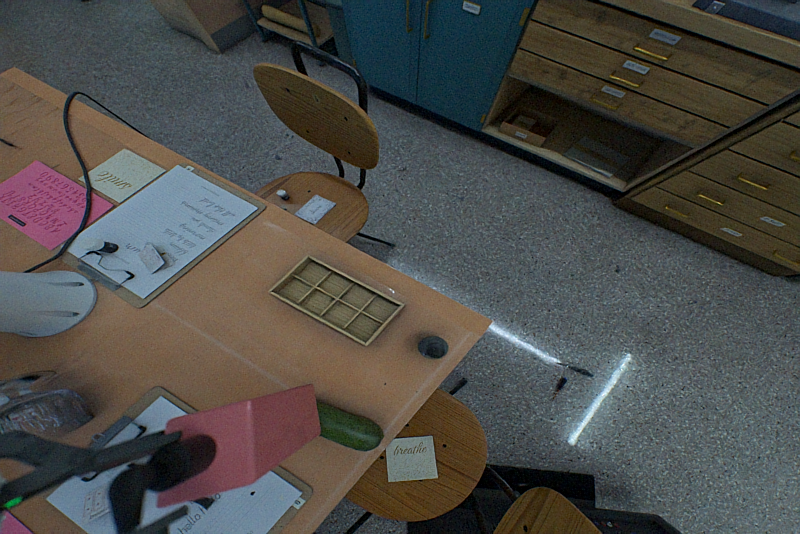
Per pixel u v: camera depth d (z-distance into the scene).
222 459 0.184
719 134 0.866
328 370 0.405
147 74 1.567
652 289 1.218
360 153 0.616
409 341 0.418
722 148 0.872
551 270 1.240
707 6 0.638
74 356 0.408
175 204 0.477
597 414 1.068
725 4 0.623
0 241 0.461
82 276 0.438
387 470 0.612
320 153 1.417
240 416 0.201
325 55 0.475
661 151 1.219
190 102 1.509
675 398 1.087
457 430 0.636
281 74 0.525
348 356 0.411
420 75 1.220
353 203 0.823
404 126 1.473
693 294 1.213
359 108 0.491
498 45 0.941
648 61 0.788
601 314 1.183
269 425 0.217
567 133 1.336
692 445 1.040
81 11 1.717
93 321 0.423
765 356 1.138
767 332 1.167
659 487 0.999
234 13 1.537
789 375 1.117
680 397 1.089
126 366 0.404
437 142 1.444
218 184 0.493
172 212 0.473
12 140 0.521
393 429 0.383
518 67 0.977
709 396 1.091
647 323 1.174
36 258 0.452
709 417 1.068
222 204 0.478
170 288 0.439
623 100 0.904
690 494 0.993
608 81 0.883
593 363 1.124
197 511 0.349
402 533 0.953
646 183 1.148
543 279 1.228
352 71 0.473
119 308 0.429
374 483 0.604
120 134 0.527
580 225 1.308
